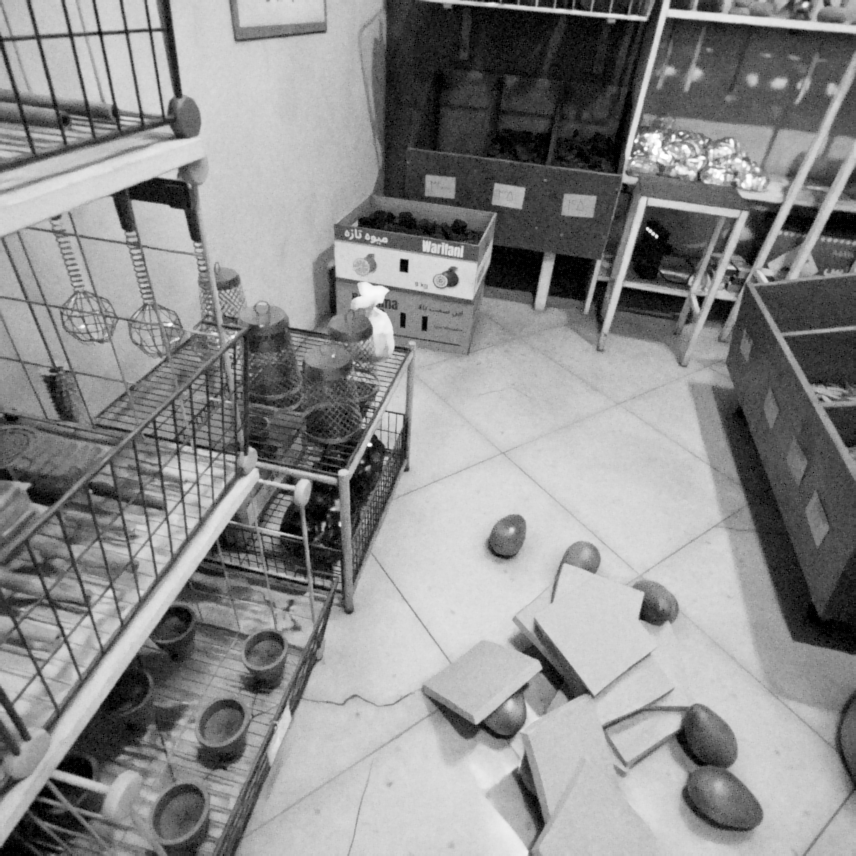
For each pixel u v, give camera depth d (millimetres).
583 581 963
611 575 1133
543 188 1777
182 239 1094
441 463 1365
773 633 1052
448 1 1579
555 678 952
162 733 814
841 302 1435
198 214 510
